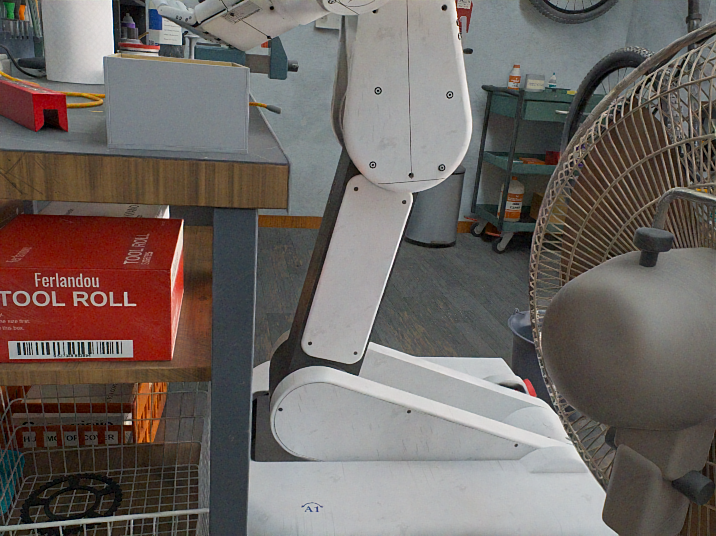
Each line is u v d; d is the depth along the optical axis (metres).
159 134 0.563
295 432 0.907
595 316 0.392
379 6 0.666
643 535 0.475
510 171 3.243
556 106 3.165
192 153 0.565
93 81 1.233
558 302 0.420
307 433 0.910
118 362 0.651
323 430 0.912
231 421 0.637
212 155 0.563
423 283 2.867
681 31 3.176
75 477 1.153
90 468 1.195
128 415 1.423
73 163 0.526
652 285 0.384
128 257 0.654
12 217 0.947
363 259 0.878
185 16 0.691
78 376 0.634
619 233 0.521
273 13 0.682
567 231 0.636
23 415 1.338
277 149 0.629
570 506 0.873
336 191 0.884
